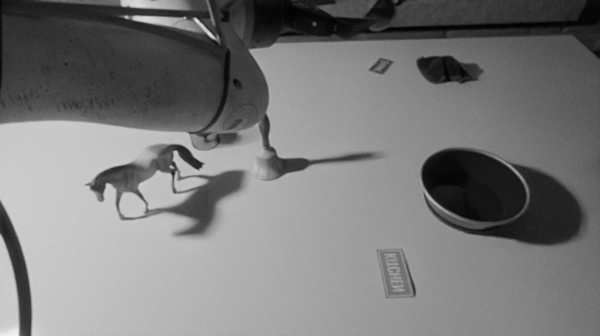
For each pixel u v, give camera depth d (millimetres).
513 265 702
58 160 926
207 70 359
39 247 751
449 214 711
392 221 778
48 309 661
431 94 1087
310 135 972
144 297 673
